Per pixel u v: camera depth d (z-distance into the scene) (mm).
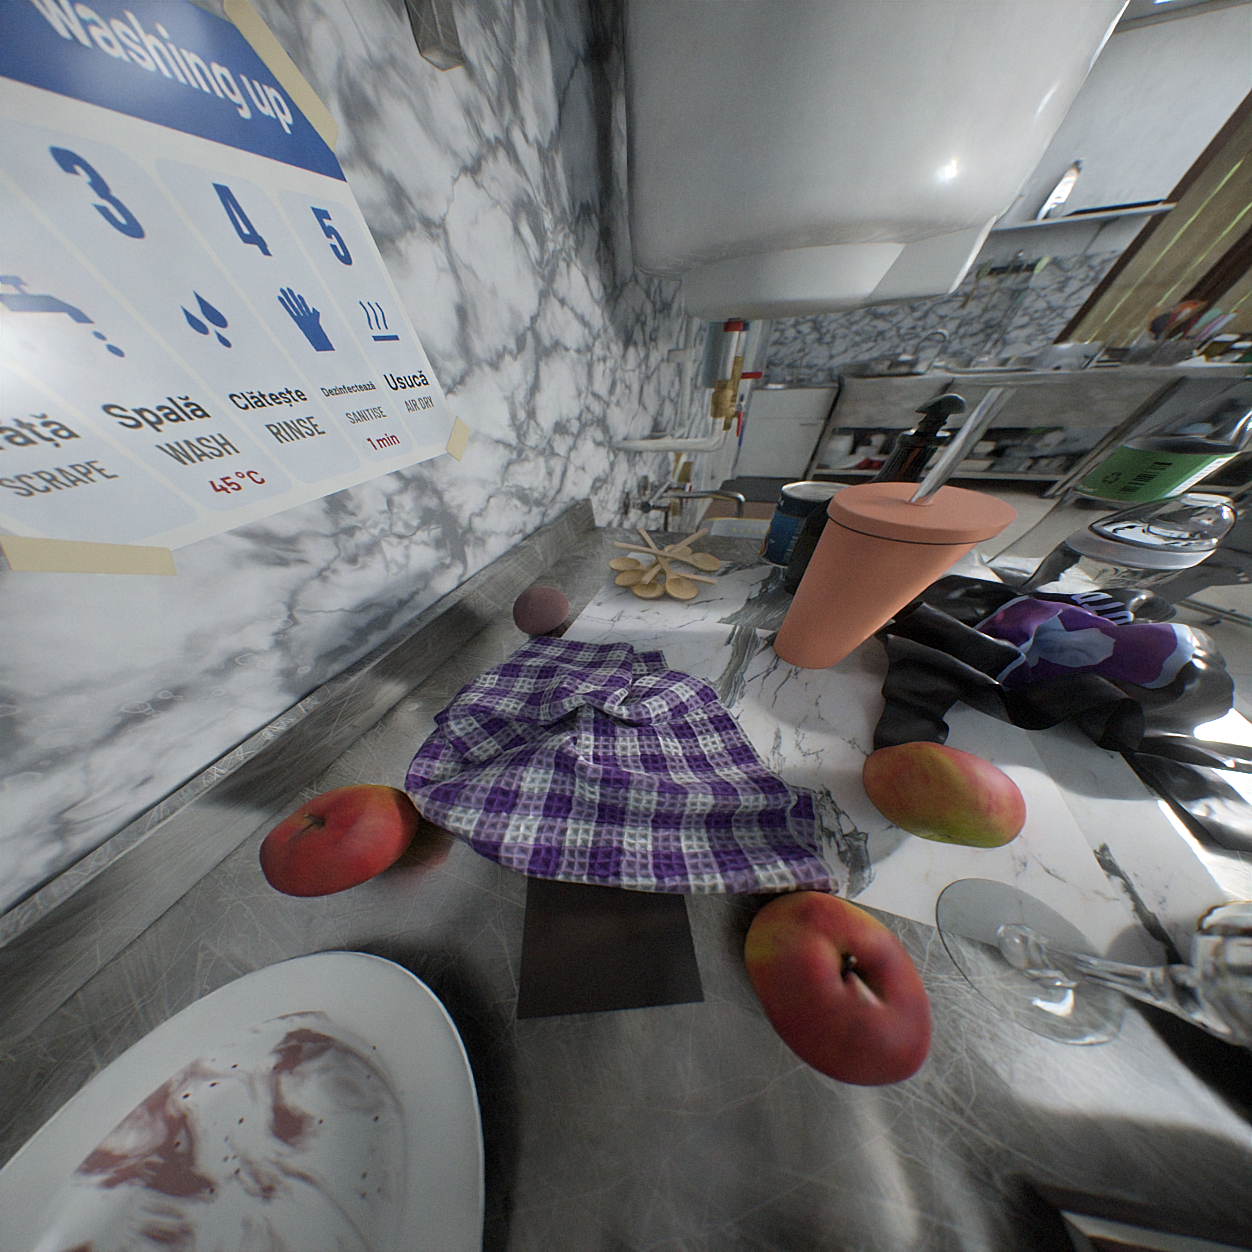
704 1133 134
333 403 224
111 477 156
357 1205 124
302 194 186
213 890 206
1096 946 167
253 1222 123
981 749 248
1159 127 1678
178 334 161
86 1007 170
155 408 161
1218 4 1443
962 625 260
